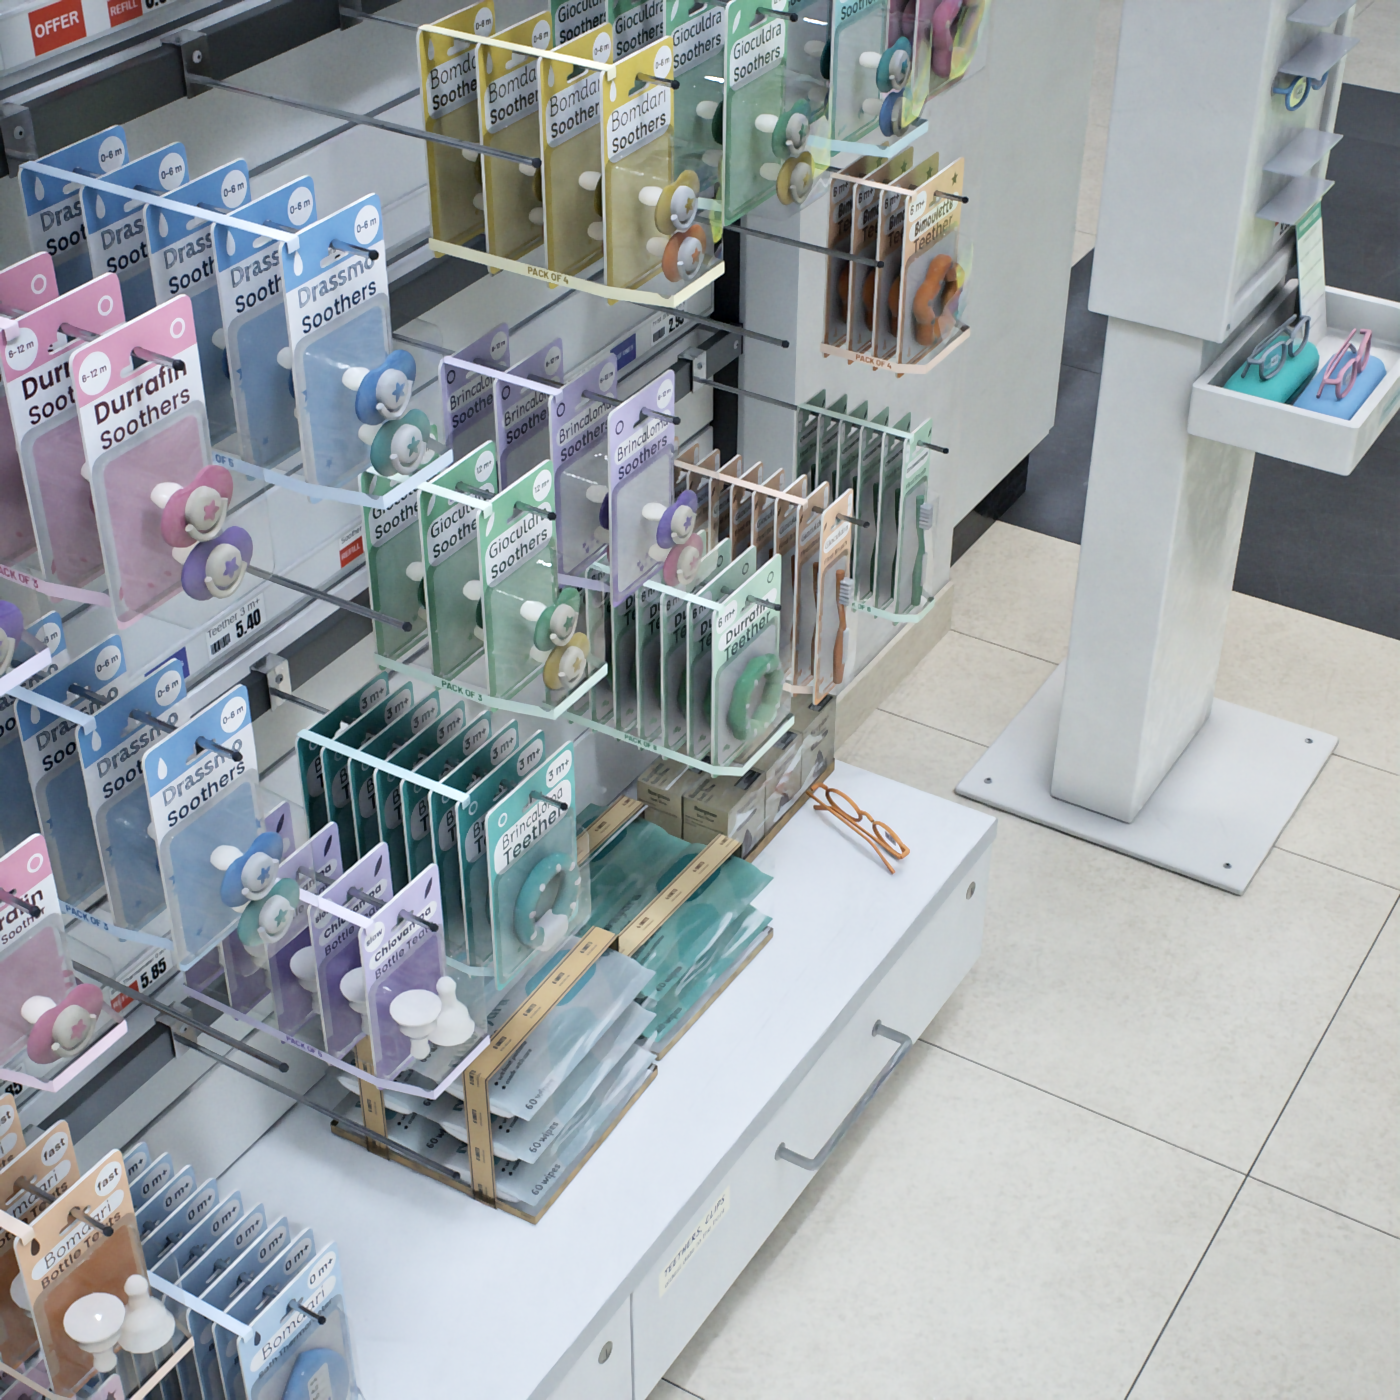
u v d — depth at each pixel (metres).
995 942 2.417
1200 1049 2.283
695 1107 1.843
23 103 1.218
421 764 1.483
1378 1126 2.196
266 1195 1.763
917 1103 2.220
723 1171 1.808
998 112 2.669
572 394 1.456
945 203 1.769
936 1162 2.156
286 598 1.601
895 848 2.121
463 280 1.613
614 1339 1.722
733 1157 1.818
